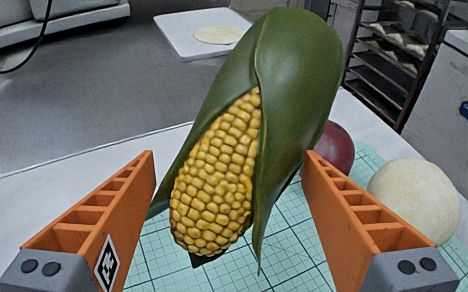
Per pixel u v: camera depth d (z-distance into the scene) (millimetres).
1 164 344
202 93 478
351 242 78
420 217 250
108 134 397
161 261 267
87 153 368
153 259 268
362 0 1405
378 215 85
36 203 305
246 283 256
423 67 1205
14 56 596
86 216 82
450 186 269
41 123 411
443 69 1097
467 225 306
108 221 78
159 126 413
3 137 384
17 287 52
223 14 748
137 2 878
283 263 272
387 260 62
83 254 63
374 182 300
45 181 329
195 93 478
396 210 263
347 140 309
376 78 1671
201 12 757
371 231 75
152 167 130
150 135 399
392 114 1577
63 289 53
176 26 672
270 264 271
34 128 402
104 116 427
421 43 1411
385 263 61
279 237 292
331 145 299
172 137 398
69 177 337
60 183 329
